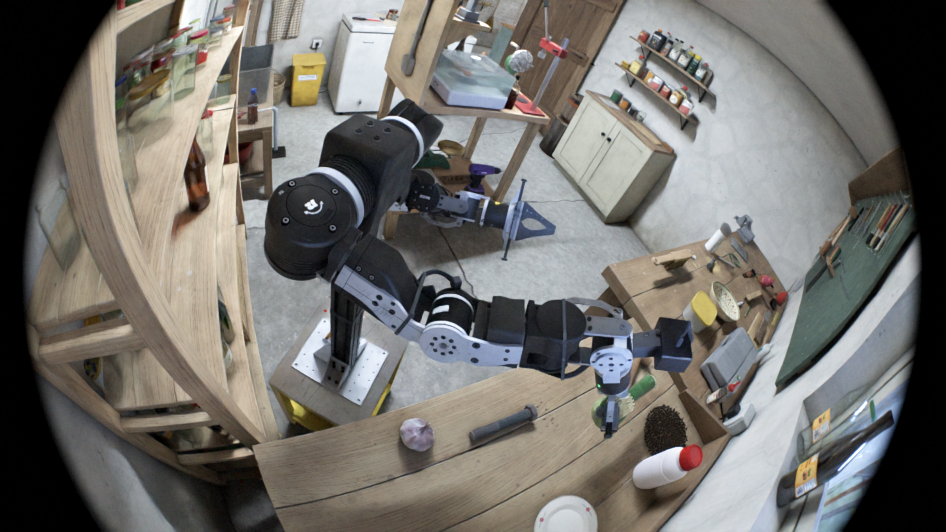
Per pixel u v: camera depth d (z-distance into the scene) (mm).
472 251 2184
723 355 899
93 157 86
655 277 1122
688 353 382
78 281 180
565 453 616
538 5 3101
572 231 2681
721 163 2157
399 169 492
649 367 827
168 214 307
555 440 629
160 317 238
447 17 1063
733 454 544
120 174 140
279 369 928
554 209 2786
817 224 1462
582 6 2663
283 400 991
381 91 2668
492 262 2181
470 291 1986
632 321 911
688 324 365
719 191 2232
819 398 384
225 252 1032
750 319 1248
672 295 1097
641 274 1100
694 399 752
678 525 426
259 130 1511
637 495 588
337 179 408
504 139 3286
